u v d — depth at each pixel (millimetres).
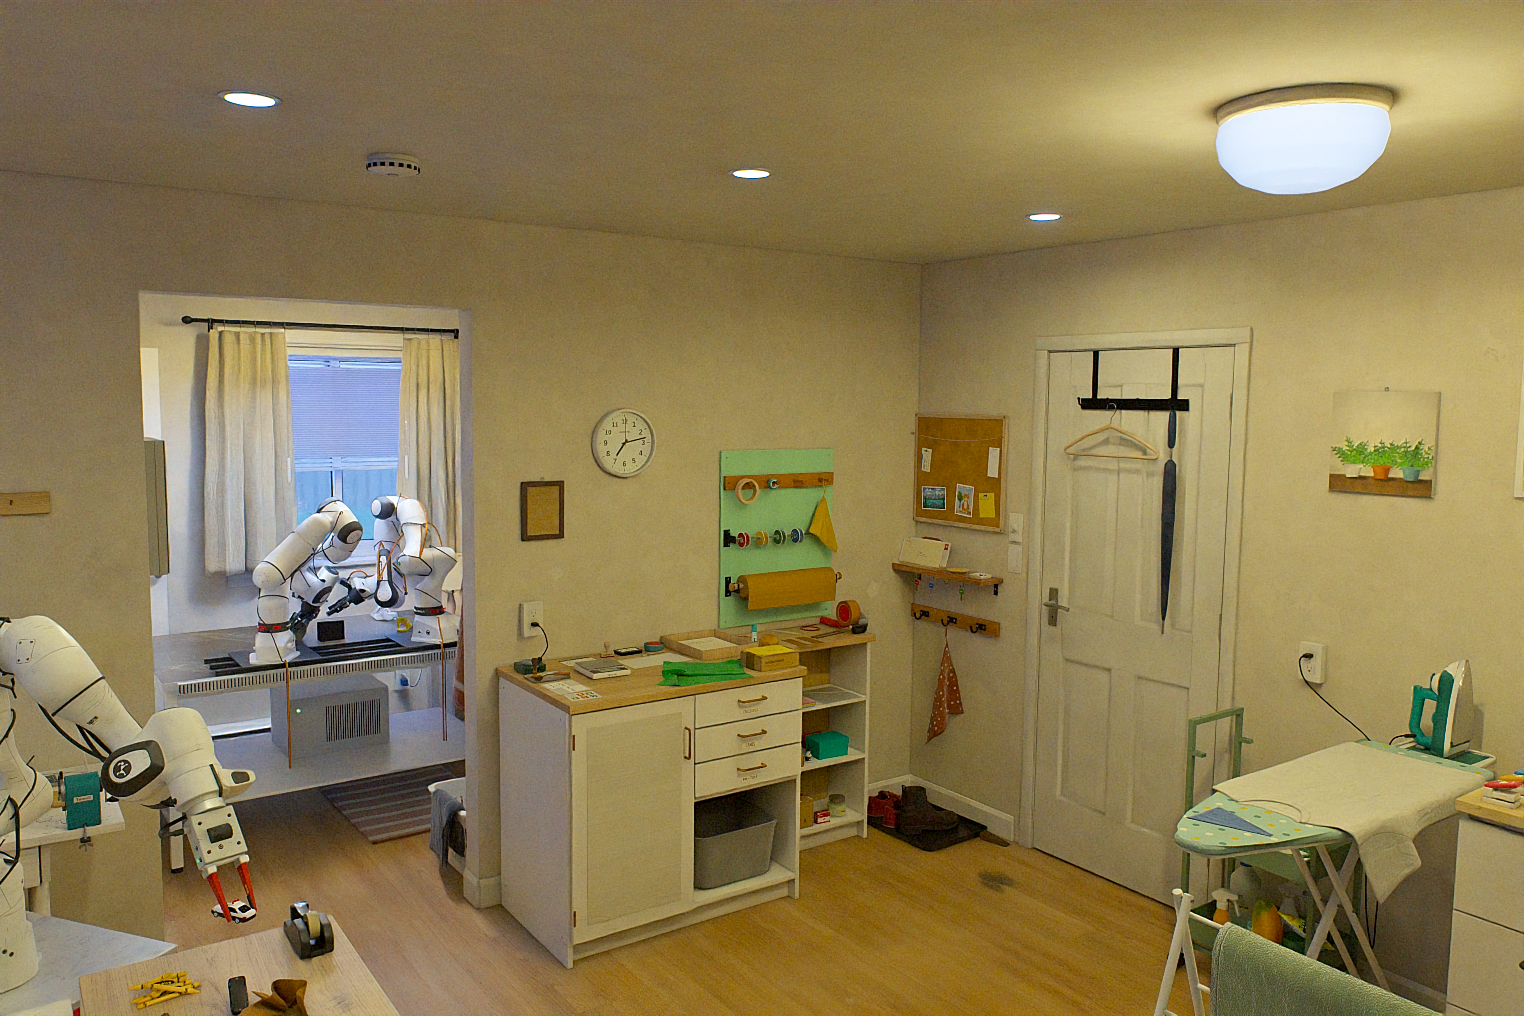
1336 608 3488
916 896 4109
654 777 3665
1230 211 3480
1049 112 2303
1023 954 3688
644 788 3647
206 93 2224
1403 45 1848
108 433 3211
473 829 4001
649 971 3554
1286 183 2202
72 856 3248
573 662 4015
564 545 4058
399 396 5783
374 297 3603
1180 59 1936
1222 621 3799
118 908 3328
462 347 3873
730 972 3553
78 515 3186
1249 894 3550
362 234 3565
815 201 3379
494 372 3853
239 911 1893
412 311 5881
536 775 3696
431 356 5851
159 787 1975
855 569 4856
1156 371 3981
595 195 3317
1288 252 3562
